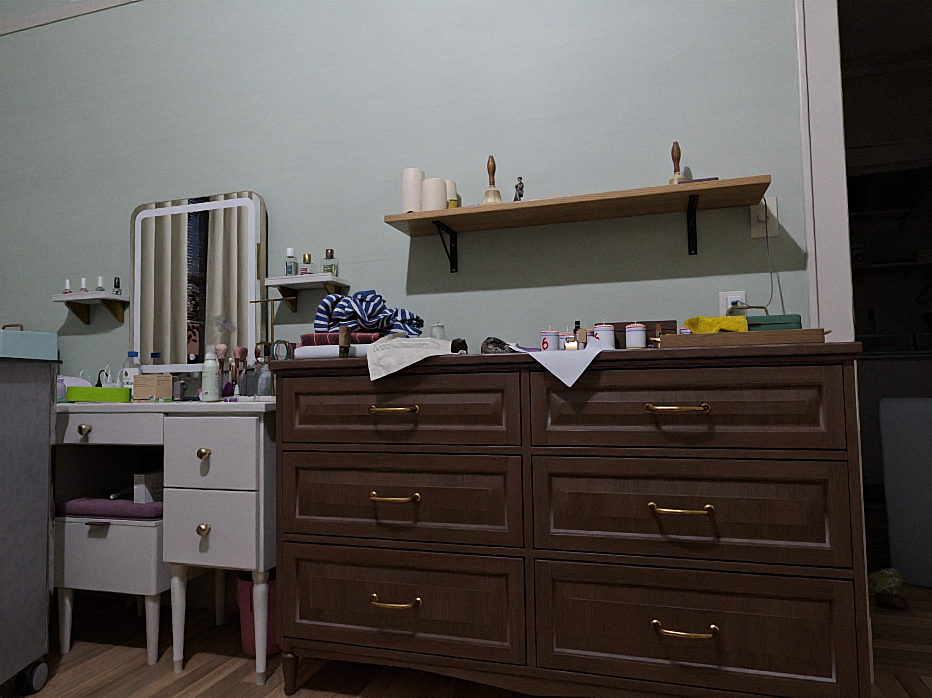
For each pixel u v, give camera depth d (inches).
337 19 85.48
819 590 48.11
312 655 61.18
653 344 63.47
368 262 82.35
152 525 69.47
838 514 47.96
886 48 141.76
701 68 70.82
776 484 49.62
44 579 65.00
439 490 57.82
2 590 58.54
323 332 70.06
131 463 88.89
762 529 49.65
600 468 53.49
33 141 101.65
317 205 85.08
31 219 100.98
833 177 65.67
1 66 104.66
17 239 101.71
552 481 54.98
